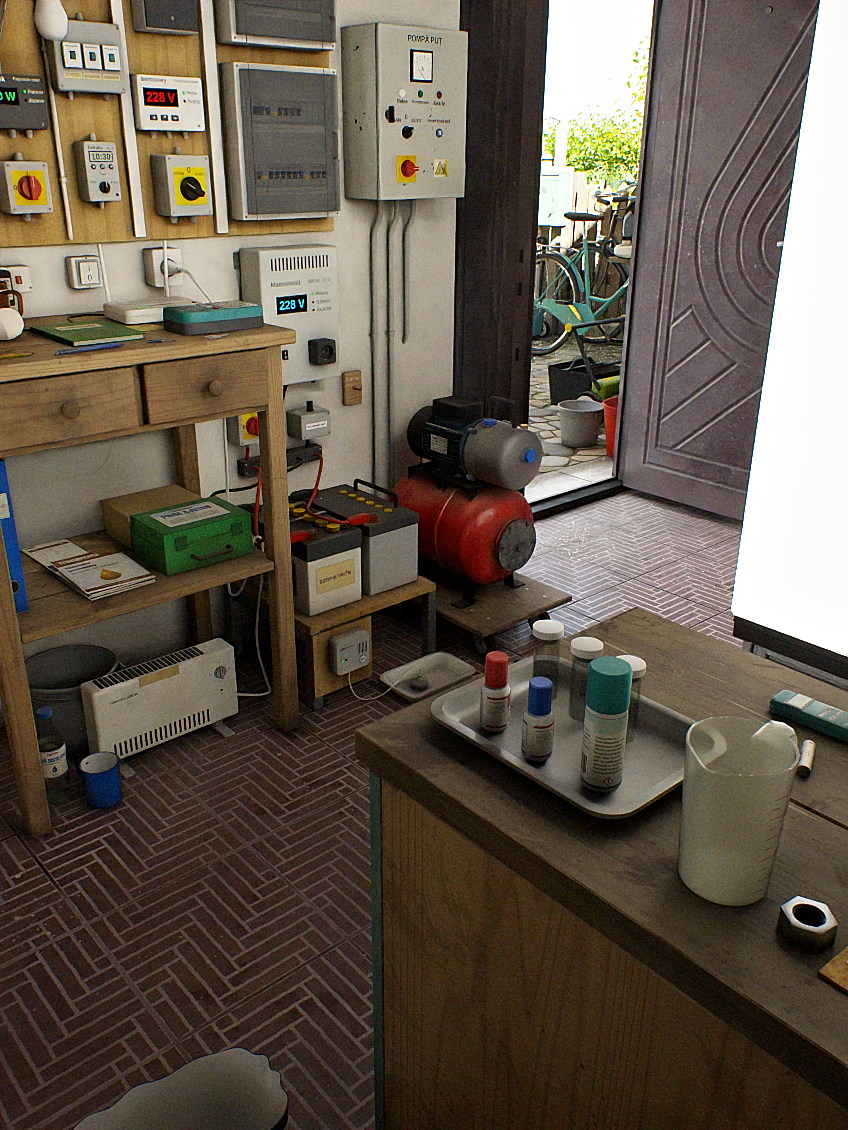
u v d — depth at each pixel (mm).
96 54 2069
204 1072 999
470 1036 846
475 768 814
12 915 1860
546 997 750
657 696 923
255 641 2892
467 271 3042
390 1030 954
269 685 2641
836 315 1033
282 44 2329
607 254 7005
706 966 619
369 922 1843
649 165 3745
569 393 5299
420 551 2893
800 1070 580
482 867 771
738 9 3281
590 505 4021
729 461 3723
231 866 1985
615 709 746
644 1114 697
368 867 1984
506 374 3023
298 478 2830
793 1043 579
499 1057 820
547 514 3892
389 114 2478
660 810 764
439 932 843
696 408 3775
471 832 771
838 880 693
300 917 1855
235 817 2130
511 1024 794
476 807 765
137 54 2186
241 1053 1001
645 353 3888
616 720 750
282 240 2570
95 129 2174
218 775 2272
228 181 2401
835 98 981
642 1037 678
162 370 1920
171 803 2175
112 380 1859
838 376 1047
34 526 2358
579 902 693
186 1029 1621
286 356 2557
